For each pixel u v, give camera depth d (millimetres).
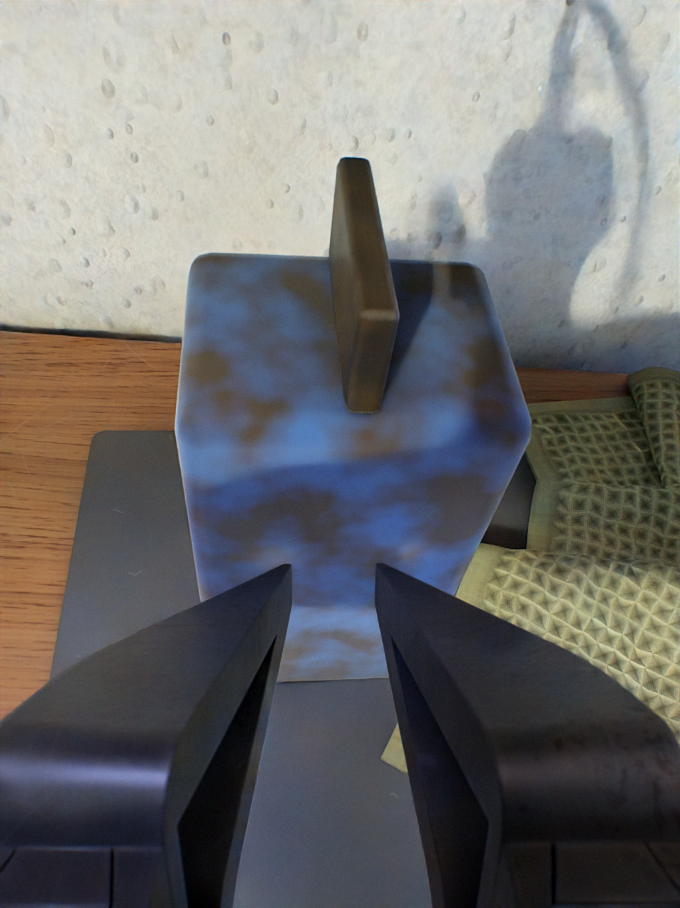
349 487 160
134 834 66
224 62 278
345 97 290
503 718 73
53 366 353
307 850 229
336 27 269
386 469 156
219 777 105
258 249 348
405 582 127
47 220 334
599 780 68
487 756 71
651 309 382
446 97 290
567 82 286
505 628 101
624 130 302
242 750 109
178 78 283
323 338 160
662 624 273
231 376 150
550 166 315
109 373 354
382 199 327
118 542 292
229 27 268
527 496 329
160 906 66
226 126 299
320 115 296
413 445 150
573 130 302
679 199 329
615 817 67
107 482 309
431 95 290
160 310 379
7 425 327
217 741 86
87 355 360
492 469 159
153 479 313
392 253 351
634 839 68
